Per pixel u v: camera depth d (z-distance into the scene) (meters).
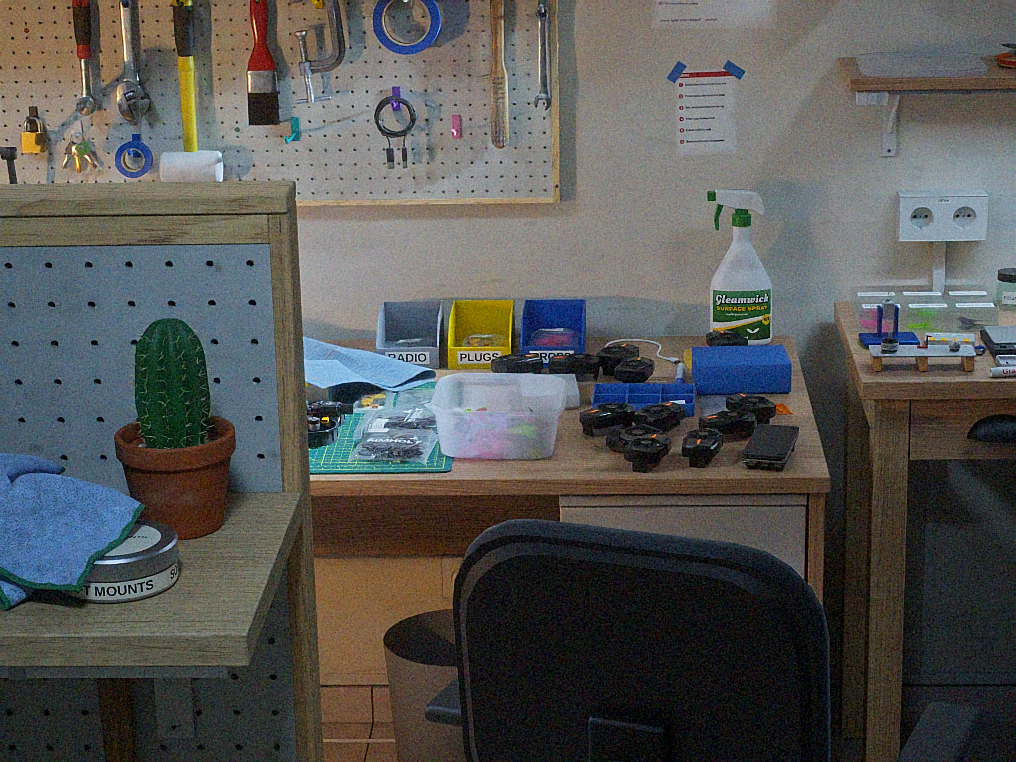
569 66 3.953
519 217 4.033
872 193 3.994
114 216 1.423
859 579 4.113
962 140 3.960
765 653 2.466
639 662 2.532
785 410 3.634
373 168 3.995
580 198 4.019
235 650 1.252
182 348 1.364
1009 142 3.958
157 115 3.985
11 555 1.290
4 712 1.524
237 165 4.004
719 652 2.488
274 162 4.000
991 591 4.194
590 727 2.565
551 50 3.922
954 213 3.969
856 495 4.068
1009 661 4.232
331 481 3.372
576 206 4.023
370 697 4.296
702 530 3.409
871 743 3.770
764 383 3.717
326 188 4.009
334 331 4.108
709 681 2.506
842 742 4.189
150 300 1.438
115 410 1.460
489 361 3.891
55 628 1.261
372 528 4.139
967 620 4.213
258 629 1.289
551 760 2.628
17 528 1.295
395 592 4.246
